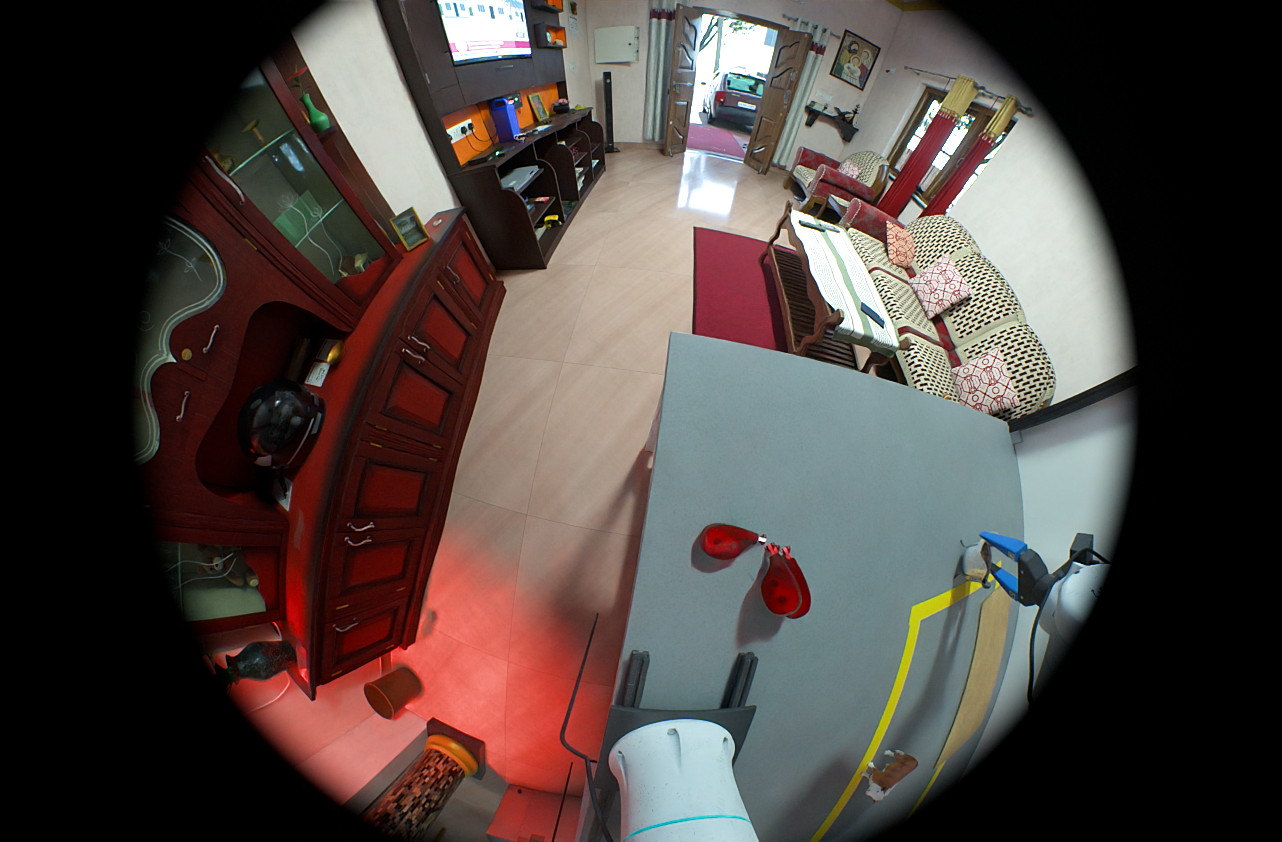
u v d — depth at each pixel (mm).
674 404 322
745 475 288
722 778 70
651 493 281
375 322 622
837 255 1028
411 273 710
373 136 385
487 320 1305
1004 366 511
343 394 516
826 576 233
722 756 100
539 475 1083
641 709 158
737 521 268
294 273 315
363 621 432
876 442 301
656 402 1223
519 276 1562
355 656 339
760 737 137
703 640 212
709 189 2148
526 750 483
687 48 1225
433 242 784
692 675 192
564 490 1061
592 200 1980
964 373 758
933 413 320
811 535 256
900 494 267
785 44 896
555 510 1026
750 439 306
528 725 567
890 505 262
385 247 647
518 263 1533
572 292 1491
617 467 1105
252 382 319
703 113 4790
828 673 171
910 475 277
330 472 422
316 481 405
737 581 240
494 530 976
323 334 620
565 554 954
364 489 549
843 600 216
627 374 1278
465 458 1097
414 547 769
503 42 516
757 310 1460
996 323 572
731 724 141
